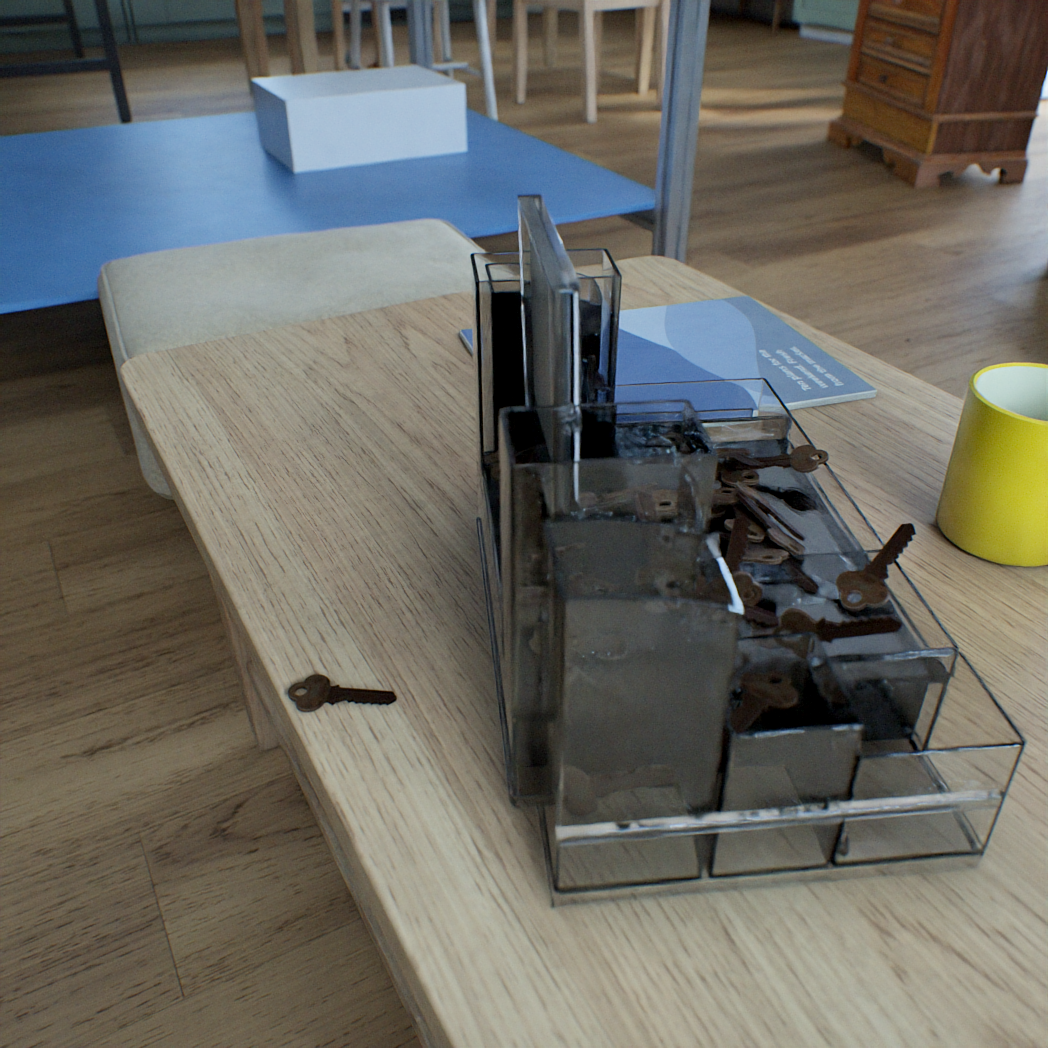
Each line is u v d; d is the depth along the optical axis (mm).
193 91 4016
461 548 589
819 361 796
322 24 5430
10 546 1335
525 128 3450
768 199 2718
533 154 2177
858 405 745
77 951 838
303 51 3252
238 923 860
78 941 845
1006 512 554
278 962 829
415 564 576
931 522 612
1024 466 535
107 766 1010
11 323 1985
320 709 477
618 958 368
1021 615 537
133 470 1503
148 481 1101
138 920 862
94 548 1331
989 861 404
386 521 614
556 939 375
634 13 6117
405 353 825
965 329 1957
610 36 5297
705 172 2956
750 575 425
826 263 2281
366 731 465
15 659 1145
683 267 1000
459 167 2084
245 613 538
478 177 2017
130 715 1070
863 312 2032
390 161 2126
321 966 826
